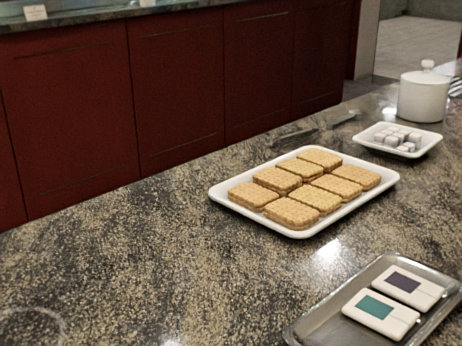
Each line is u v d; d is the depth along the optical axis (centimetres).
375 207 63.5
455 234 57.8
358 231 58.5
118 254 54.7
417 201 64.8
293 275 51.1
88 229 59.3
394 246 55.7
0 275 51.5
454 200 65.0
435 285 48.0
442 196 66.0
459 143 82.3
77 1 214.1
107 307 47.0
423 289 47.5
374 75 461.7
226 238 57.4
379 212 62.4
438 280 49.1
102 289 49.4
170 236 57.8
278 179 65.8
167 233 58.4
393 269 50.3
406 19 746.9
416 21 730.0
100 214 62.5
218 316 45.8
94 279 50.8
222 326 44.6
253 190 64.5
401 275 49.4
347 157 73.7
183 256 54.3
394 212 62.4
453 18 731.4
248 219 61.1
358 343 42.4
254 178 66.7
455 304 45.3
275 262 53.2
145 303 47.5
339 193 63.5
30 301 47.8
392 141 76.9
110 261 53.5
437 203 64.3
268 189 65.5
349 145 81.8
